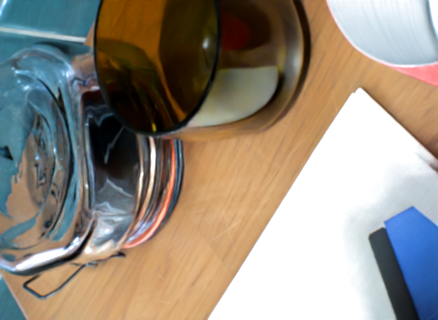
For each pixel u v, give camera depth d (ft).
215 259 1.342
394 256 0.223
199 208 1.366
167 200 1.353
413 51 0.985
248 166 1.298
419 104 1.104
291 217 1.215
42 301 1.645
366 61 1.158
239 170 1.310
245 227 1.301
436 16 1.085
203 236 1.360
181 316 1.392
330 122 1.197
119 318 1.494
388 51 0.884
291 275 1.211
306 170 1.197
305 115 1.226
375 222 1.120
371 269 1.124
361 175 1.135
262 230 1.278
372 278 1.124
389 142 1.109
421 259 0.207
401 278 0.213
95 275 1.539
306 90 1.226
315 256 1.184
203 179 1.361
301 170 1.230
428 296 0.191
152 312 1.438
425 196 1.074
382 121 1.120
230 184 1.322
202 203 1.362
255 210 1.288
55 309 1.618
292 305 1.209
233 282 1.289
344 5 0.847
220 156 1.337
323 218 1.175
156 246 1.433
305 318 1.194
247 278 1.269
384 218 1.111
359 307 1.137
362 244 1.133
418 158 1.082
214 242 1.344
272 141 1.267
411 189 1.087
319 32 1.211
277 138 1.261
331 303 1.166
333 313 1.164
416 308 0.190
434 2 1.087
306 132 1.225
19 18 1.443
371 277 1.125
